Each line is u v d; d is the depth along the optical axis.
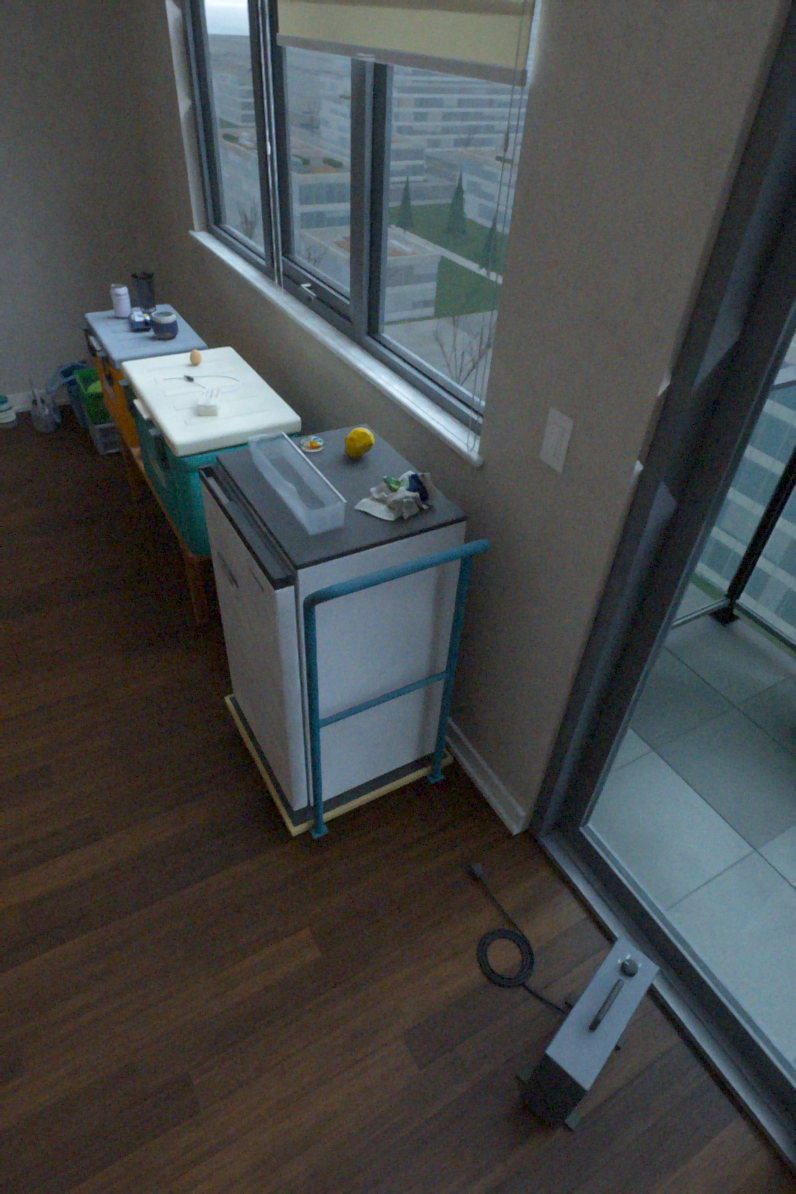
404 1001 1.656
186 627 2.597
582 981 1.712
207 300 3.190
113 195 3.485
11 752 2.134
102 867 1.870
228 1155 1.418
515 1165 1.430
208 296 3.158
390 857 1.936
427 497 1.489
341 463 1.628
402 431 1.933
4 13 2.914
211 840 1.946
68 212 3.432
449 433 1.710
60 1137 1.426
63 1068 1.517
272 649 1.498
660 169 1.016
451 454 1.745
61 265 3.549
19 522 3.048
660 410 1.168
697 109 0.942
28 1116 1.450
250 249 2.746
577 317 1.242
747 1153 1.466
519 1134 1.470
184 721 2.260
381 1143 1.446
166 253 3.579
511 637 1.751
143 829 1.961
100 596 2.705
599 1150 1.457
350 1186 1.391
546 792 1.867
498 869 1.925
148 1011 1.611
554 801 1.877
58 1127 1.438
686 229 1.008
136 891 1.825
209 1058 1.546
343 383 2.176
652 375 1.136
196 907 1.801
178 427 2.019
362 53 1.531
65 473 3.376
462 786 2.126
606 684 1.601
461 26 1.257
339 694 1.635
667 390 1.146
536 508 1.507
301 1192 1.380
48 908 1.779
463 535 1.522
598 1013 1.335
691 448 1.202
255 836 1.963
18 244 3.407
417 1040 1.595
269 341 2.641
